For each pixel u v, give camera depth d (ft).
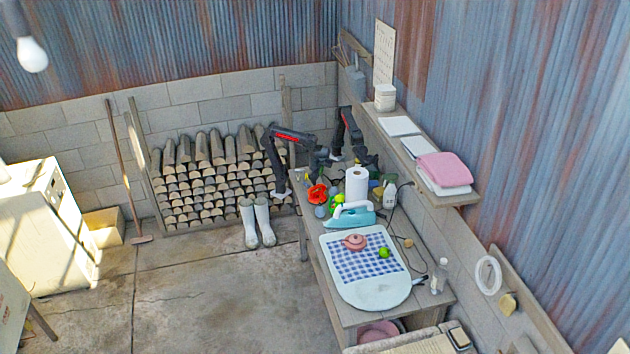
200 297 9.763
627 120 2.980
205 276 10.240
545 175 4.099
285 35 9.558
